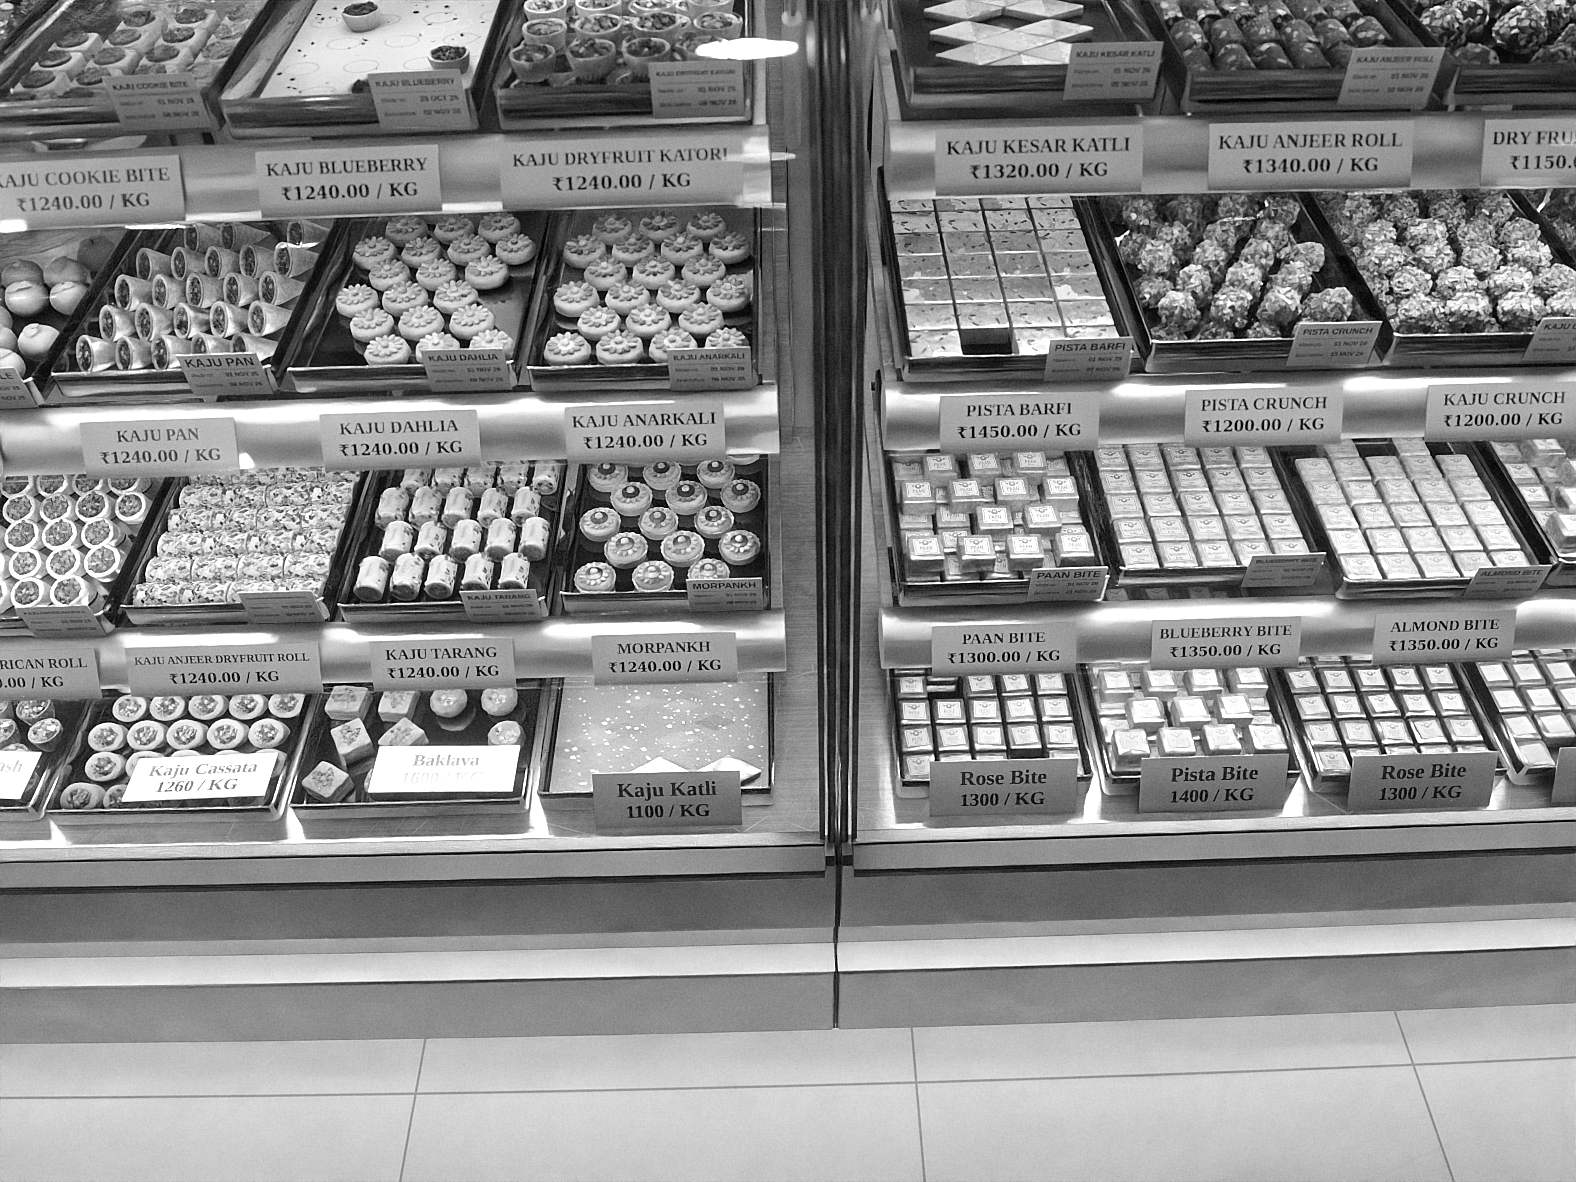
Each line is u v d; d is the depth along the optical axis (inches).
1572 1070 56.83
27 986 49.63
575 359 38.37
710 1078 57.65
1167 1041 58.36
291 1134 56.18
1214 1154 54.79
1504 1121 55.36
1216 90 33.50
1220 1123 55.70
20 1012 51.25
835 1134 55.80
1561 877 44.95
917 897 44.91
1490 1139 54.84
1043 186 33.73
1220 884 44.68
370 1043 59.07
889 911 45.67
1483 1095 56.19
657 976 49.55
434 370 37.67
